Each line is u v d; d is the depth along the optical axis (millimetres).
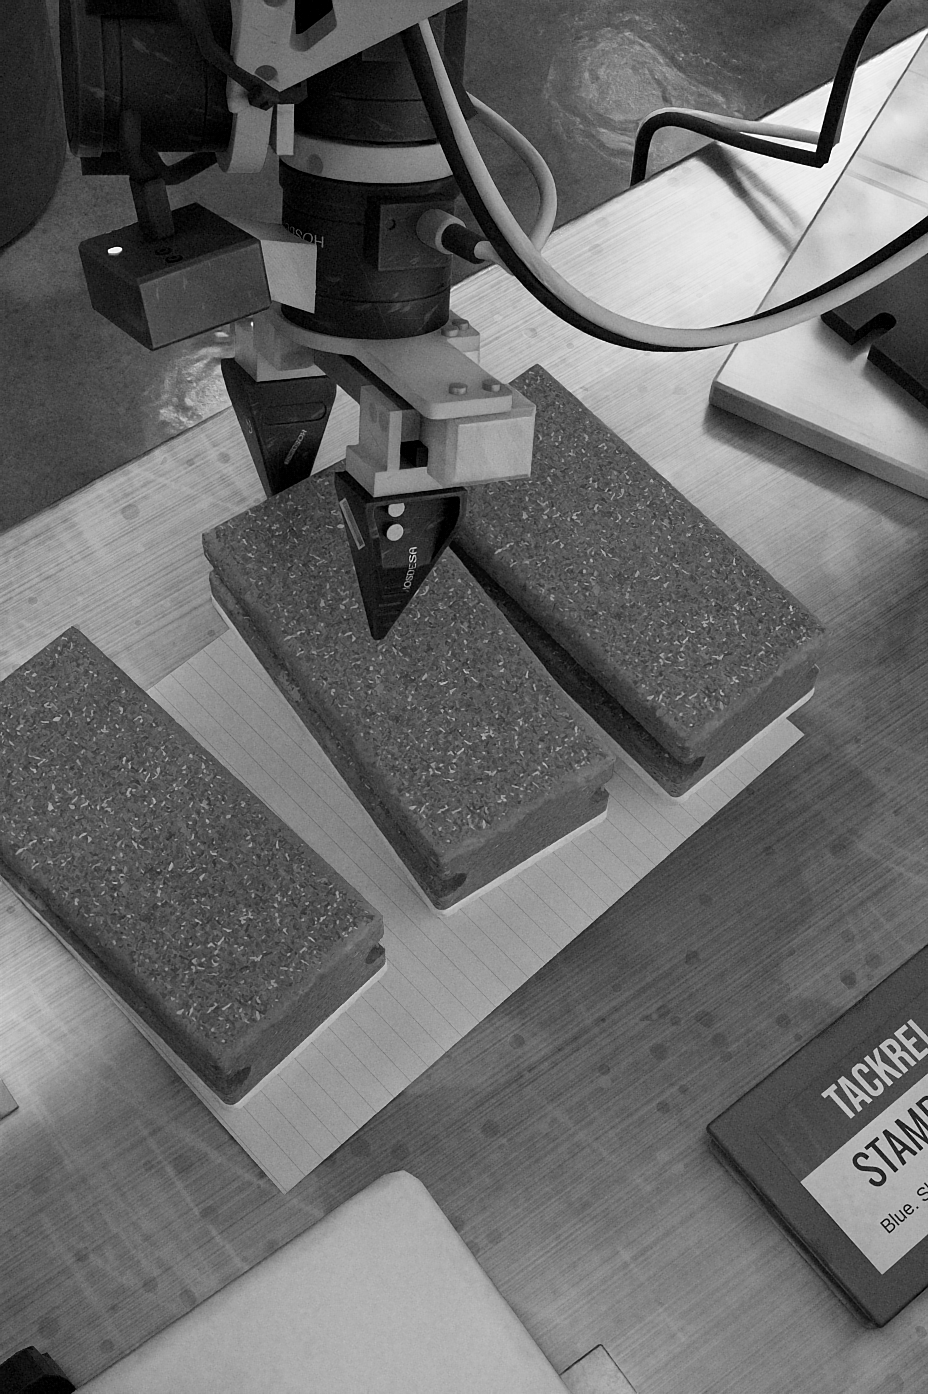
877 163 804
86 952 630
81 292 1910
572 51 2076
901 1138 605
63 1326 593
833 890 665
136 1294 598
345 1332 430
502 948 652
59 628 709
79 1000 642
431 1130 623
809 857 671
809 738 693
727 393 750
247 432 700
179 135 578
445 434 580
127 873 614
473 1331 430
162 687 697
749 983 649
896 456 734
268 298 593
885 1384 588
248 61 540
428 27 547
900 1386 588
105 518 732
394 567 618
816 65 2072
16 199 1890
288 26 532
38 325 1889
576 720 642
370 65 576
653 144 2014
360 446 613
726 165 821
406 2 533
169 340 581
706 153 824
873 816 678
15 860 617
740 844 673
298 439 696
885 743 692
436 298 622
